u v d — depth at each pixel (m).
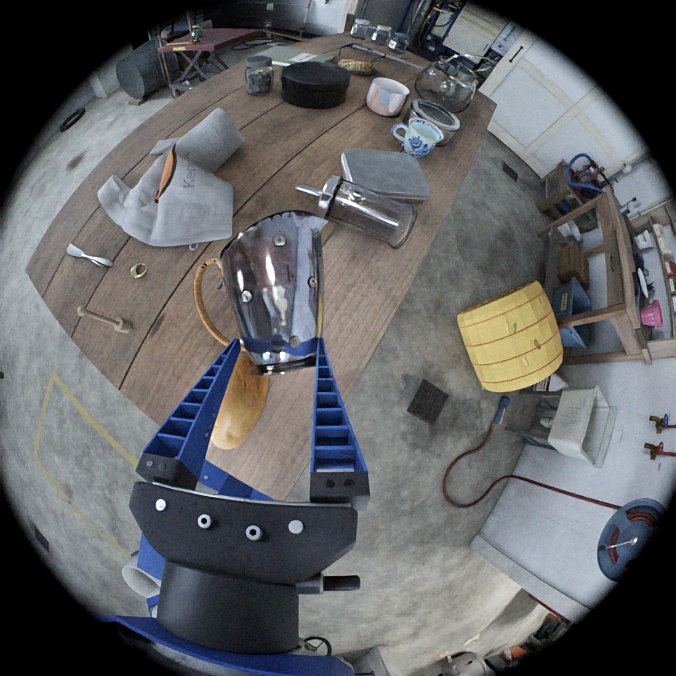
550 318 0.907
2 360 0.715
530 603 1.299
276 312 0.174
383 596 1.090
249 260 0.166
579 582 0.426
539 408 1.403
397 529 1.168
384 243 0.381
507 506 1.209
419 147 0.386
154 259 0.310
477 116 0.523
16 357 0.776
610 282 0.797
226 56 1.372
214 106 0.359
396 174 0.372
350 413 1.200
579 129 1.051
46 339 0.879
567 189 1.349
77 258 0.277
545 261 1.654
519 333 0.918
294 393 0.330
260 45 1.477
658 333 0.650
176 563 0.055
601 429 0.861
